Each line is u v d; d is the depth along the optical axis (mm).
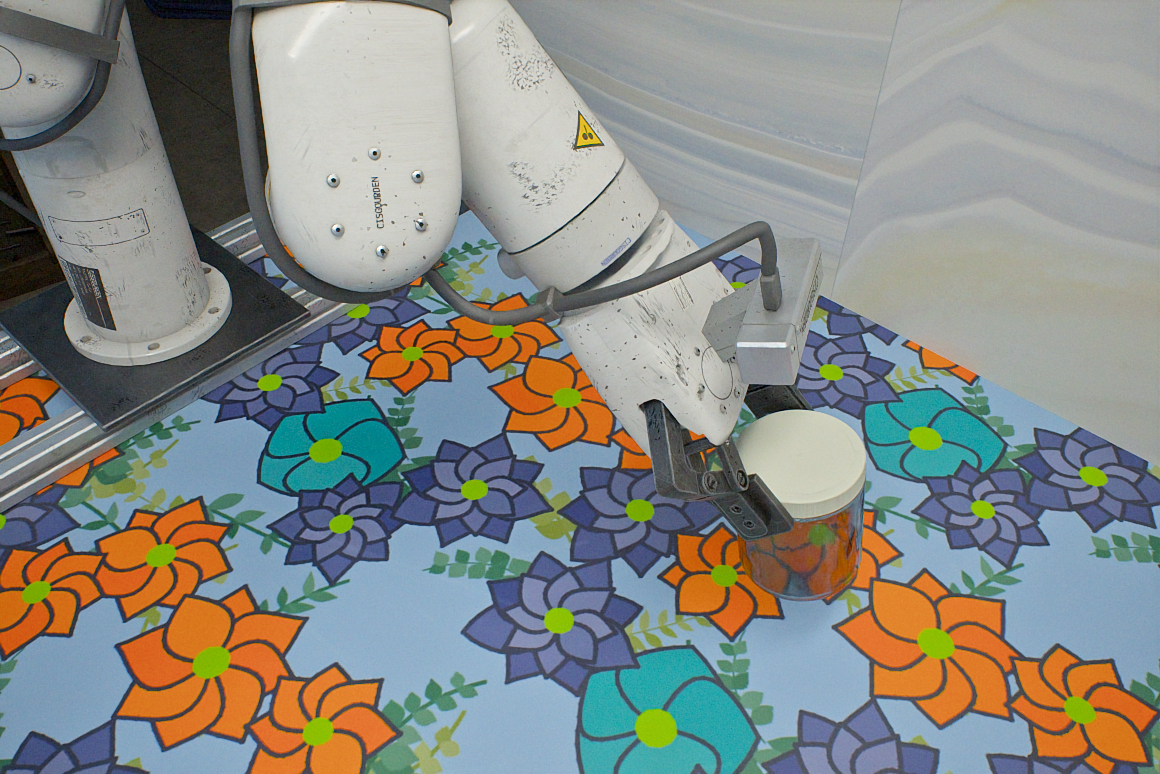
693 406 483
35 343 767
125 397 725
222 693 595
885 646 621
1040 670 609
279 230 391
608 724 582
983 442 747
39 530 682
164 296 738
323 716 585
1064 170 666
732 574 659
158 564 662
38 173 653
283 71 361
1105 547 677
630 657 614
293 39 359
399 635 624
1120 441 742
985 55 664
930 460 734
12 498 692
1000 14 643
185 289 752
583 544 676
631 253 485
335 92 364
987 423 761
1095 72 621
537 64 442
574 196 452
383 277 391
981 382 794
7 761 564
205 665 608
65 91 552
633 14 858
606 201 457
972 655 617
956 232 748
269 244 395
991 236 729
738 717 586
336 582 653
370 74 366
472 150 441
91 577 655
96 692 595
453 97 387
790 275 484
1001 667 611
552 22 932
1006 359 774
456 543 676
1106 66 615
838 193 805
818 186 815
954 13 664
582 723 583
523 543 677
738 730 580
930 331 811
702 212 923
